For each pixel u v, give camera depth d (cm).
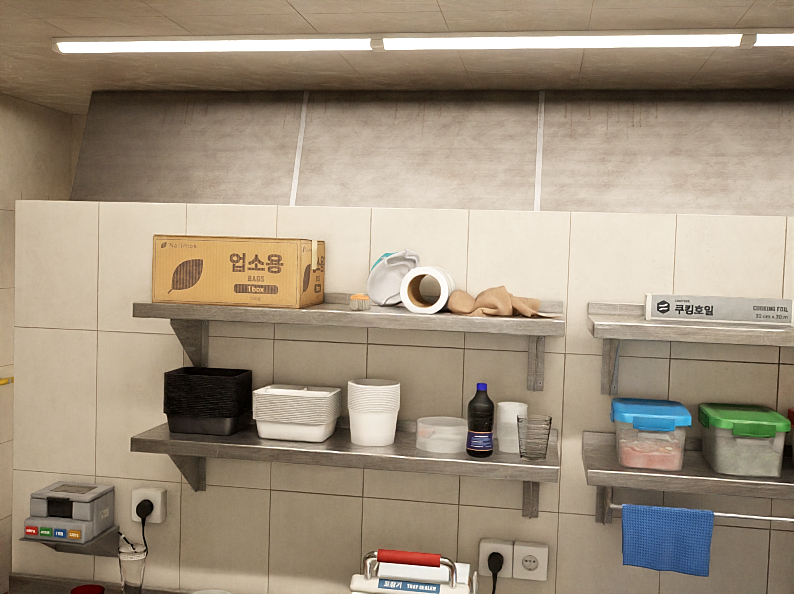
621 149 370.7
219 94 409.4
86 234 235.9
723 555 211.0
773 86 361.8
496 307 192.6
